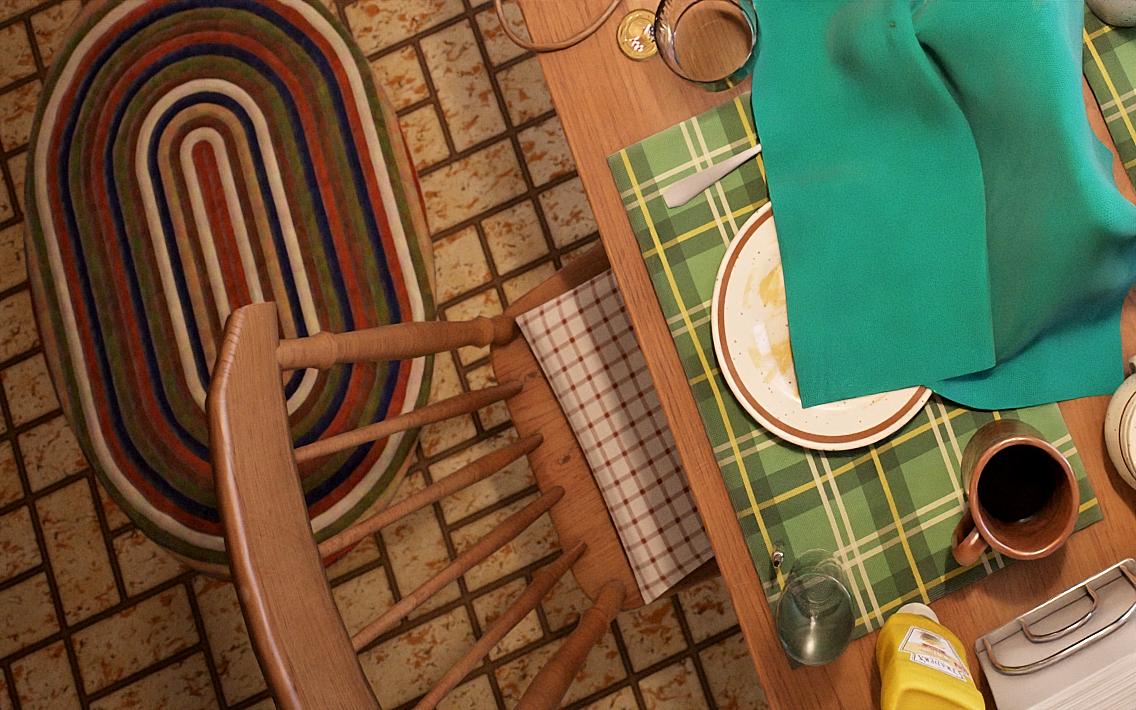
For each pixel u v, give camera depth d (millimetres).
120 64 1656
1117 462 777
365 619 1538
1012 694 710
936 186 833
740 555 820
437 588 879
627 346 1105
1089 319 828
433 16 1661
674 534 1074
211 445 719
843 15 850
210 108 1642
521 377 1139
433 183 1624
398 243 1606
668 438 1086
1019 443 732
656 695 1514
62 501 1573
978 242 813
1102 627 739
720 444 829
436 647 1531
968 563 735
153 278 1608
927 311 817
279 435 772
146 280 1608
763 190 856
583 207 1613
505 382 1137
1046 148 725
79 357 1594
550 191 1618
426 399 1572
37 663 1542
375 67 1652
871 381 818
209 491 1562
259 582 702
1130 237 694
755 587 816
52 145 1640
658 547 1074
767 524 819
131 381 1587
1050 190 725
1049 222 721
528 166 1624
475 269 1605
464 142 1632
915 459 825
